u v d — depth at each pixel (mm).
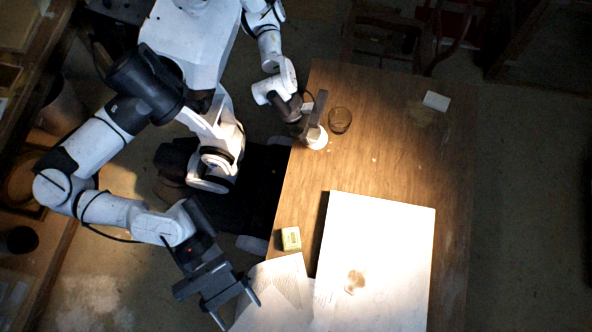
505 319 2051
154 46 950
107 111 903
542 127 2429
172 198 2089
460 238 1435
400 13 2513
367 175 1516
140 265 2138
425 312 1308
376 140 1566
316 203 1478
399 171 1522
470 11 1599
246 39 2645
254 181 2123
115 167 2330
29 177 2116
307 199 1483
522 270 2136
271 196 2072
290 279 1379
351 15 2139
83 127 913
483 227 2215
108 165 2334
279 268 1394
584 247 2179
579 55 2205
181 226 878
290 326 1316
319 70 1677
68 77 2329
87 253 2159
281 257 1407
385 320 1299
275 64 1286
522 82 2483
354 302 1318
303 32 2666
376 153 1547
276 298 1359
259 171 2143
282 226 1447
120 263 2141
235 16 1044
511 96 2503
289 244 1384
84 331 2024
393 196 1488
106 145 913
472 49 2623
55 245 1993
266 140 2393
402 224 1409
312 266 1399
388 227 1405
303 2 2740
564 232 2207
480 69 2570
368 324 1295
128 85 877
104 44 1047
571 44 2149
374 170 1523
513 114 2459
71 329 2027
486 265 2144
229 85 2523
